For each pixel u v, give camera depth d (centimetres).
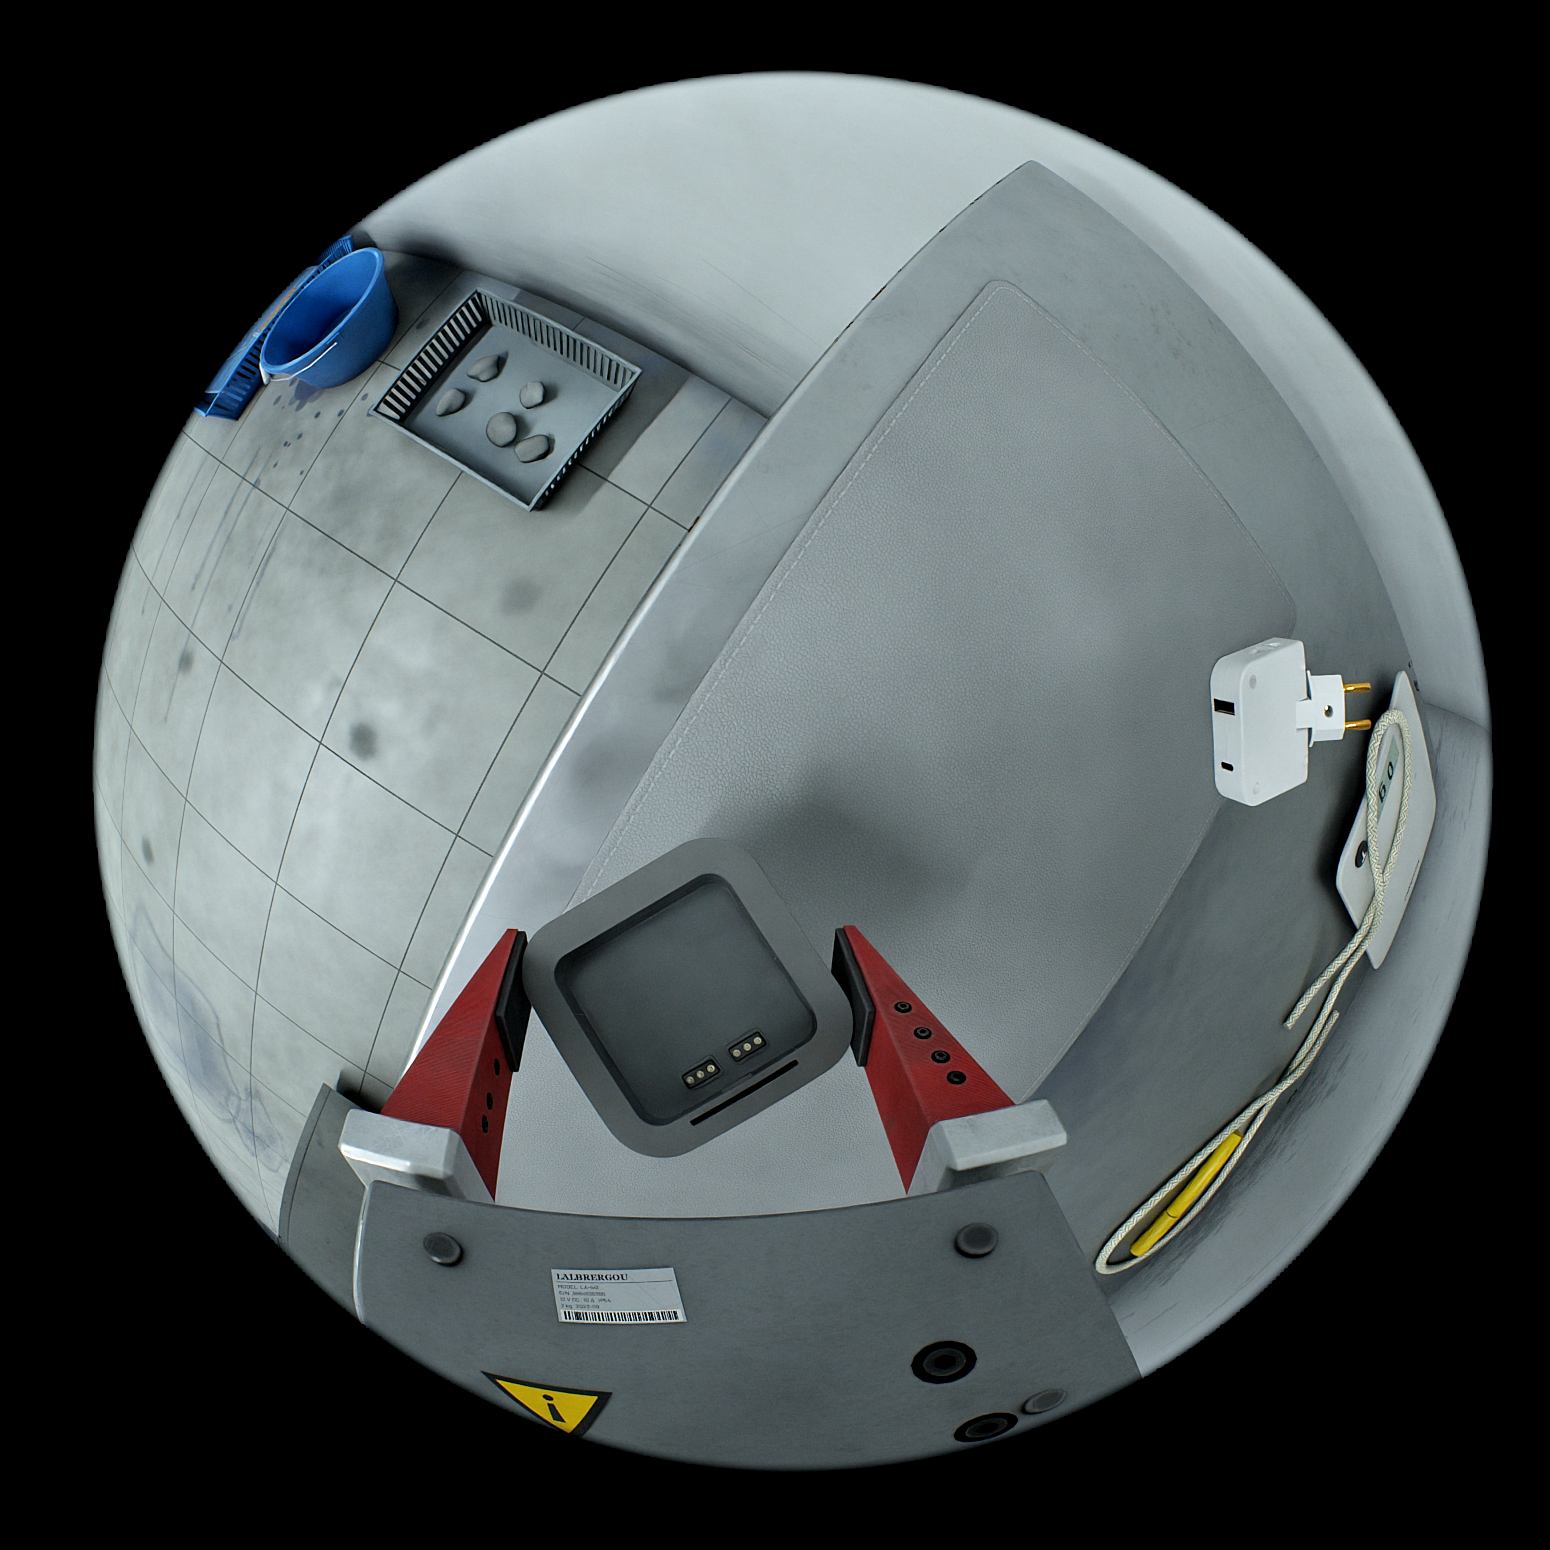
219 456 71.4
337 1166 79.2
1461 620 24.8
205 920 89.6
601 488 95.2
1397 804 31.0
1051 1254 6.8
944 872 23.9
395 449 84.9
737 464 19.9
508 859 20.7
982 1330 5.7
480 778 100.2
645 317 79.4
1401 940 35.4
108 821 73.9
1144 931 27.1
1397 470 22.5
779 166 35.5
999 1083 27.0
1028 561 22.1
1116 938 26.7
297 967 97.4
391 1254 5.5
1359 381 18.5
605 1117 13.4
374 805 96.5
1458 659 29.1
